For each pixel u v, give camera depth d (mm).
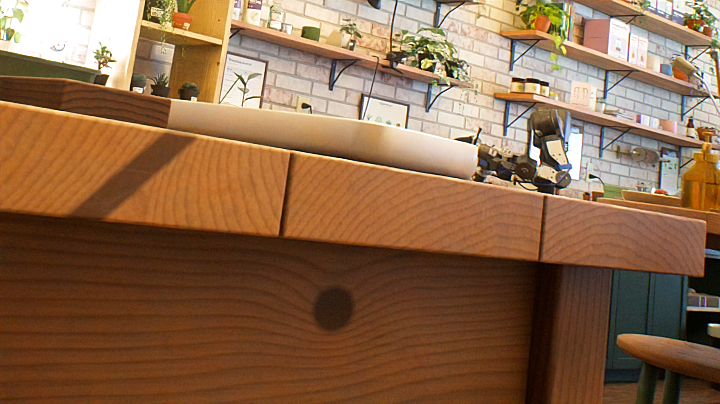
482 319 384
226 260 305
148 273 286
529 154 4615
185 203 247
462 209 317
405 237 299
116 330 278
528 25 4582
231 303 305
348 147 352
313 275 328
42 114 223
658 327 4613
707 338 5297
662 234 397
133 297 283
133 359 281
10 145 218
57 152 225
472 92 4391
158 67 3308
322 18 3814
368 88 3958
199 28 3184
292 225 270
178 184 246
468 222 318
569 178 3107
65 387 267
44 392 263
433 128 4201
